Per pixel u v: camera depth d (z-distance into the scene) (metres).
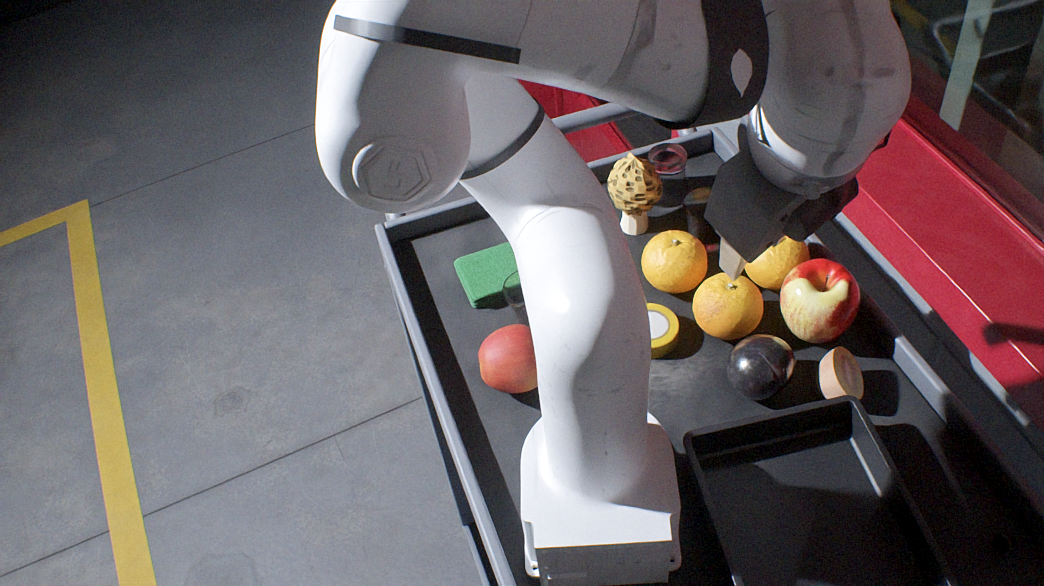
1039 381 0.729
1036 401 0.740
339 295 2.155
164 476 1.804
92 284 2.267
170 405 1.944
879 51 0.420
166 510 1.742
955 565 0.669
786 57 0.438
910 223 0.876
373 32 0.364
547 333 0.545
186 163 2.631
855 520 0.704
